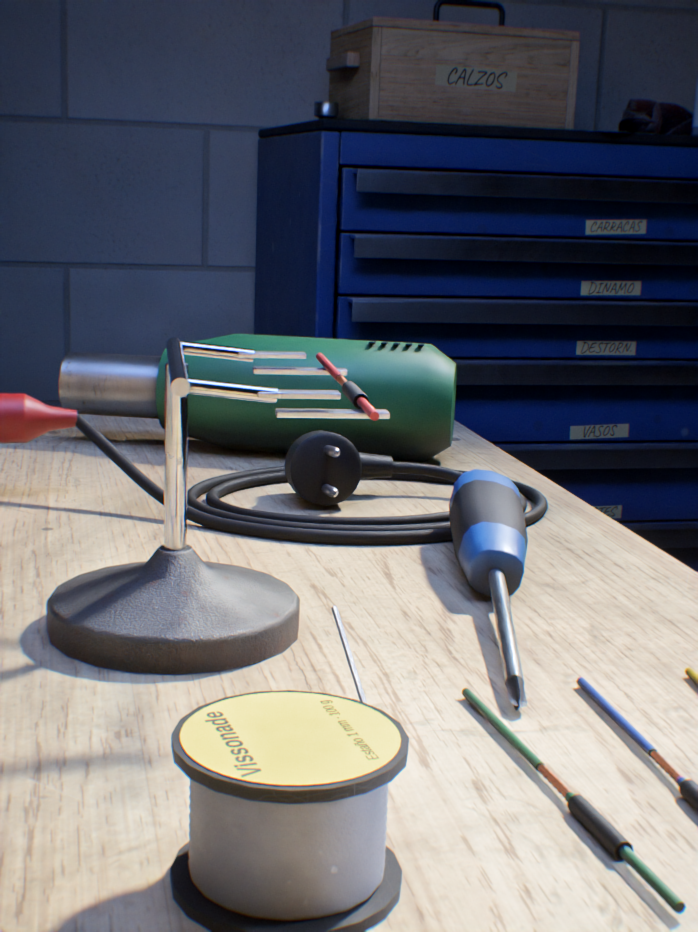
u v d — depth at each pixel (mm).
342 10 1878
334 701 315
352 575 538
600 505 1589
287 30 1868
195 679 422
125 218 1879
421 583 531
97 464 721
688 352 1568
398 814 337
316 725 301
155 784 349
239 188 1903
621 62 1983
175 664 424
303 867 279
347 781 274
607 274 1524
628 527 1589
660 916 295
